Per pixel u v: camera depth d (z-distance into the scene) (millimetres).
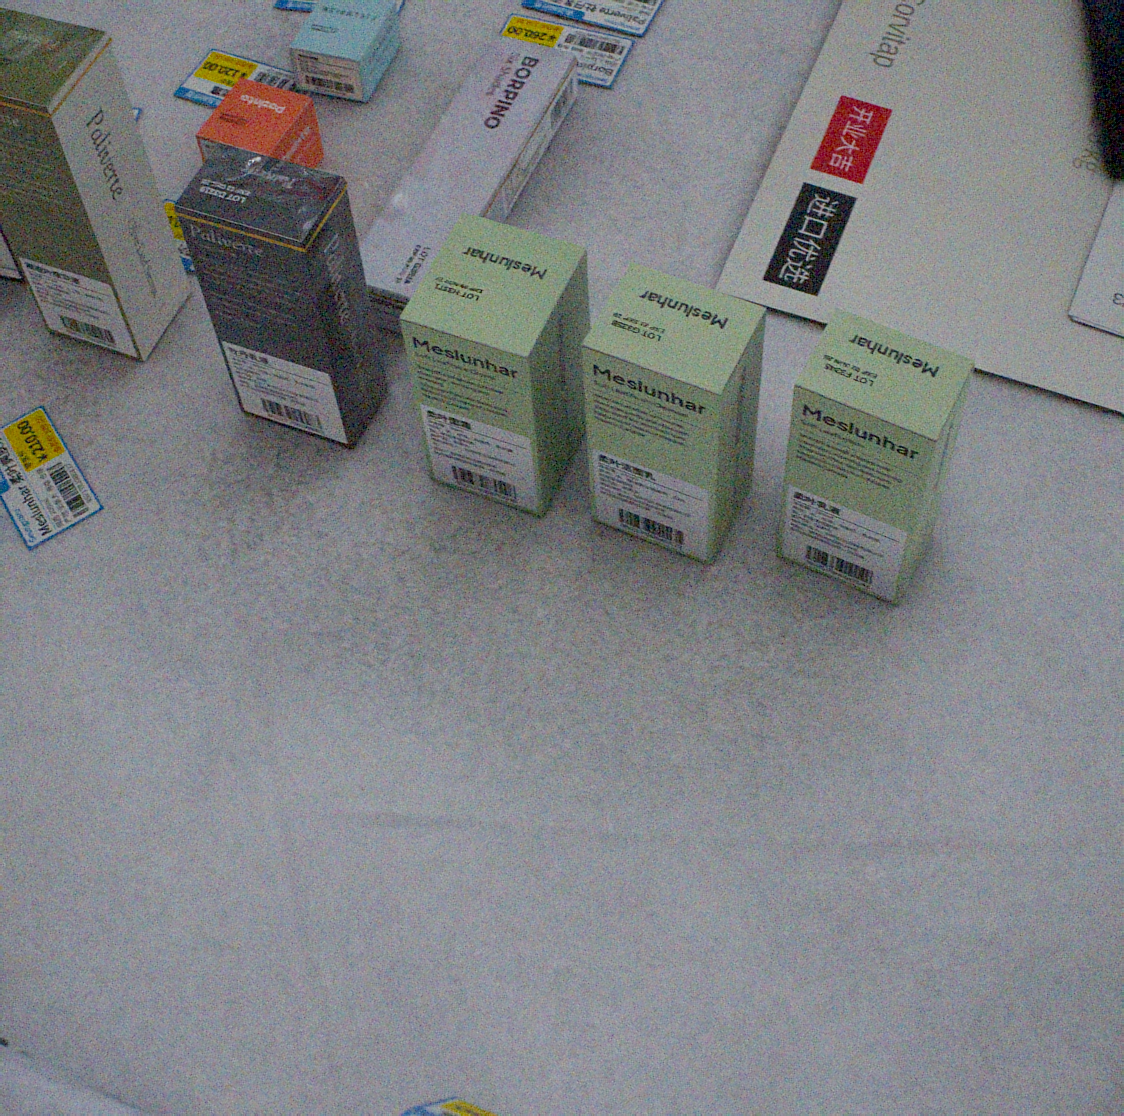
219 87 906
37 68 683
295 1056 644
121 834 694
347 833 690
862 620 725
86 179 715
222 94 903
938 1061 629
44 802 703
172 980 661
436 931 667
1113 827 671
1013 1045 630
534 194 855
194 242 693
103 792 704
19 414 805
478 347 669
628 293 663
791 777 691
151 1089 640
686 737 703
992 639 717
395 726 712
